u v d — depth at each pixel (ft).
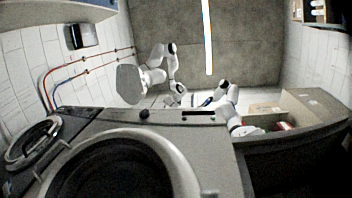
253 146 1.317
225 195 0.596
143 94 1.840
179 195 0.571
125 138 1.144
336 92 1.604
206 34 6.521
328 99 1.824
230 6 5.603
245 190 0.852
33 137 0.954
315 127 0.929
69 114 2.111
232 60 6.998
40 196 0.426
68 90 3.272
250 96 6.209
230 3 5.520
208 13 6.165
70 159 0.885
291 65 4.898
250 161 1.477
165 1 6.424
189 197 0.546
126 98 1.970
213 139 1.097
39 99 2.209
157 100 7.901
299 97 2.660
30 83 1.916
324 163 0.926
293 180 1.515
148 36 7.698
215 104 6.240
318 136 0.849
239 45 6.464
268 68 6.421
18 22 1.115
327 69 2.087
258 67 6.637
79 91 3.754
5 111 1.126
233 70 7.252
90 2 2.548
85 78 4.050
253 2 5.019
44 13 1.622
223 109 2.627
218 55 7.123
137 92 1.860
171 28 7.124
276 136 1.196
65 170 0.786
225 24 6.176
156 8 6.742
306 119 2.086
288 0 3.665
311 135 0.954
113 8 3.634
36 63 2.075
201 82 8.219
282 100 3.502
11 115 1.294
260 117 3.393
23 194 0.426
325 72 2.237
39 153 0.979
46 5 1.409
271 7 4.705
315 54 2.763
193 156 0.968
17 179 0.522
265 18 5.176
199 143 1.091
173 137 1.233
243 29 5.967
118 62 6.273
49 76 2.545
